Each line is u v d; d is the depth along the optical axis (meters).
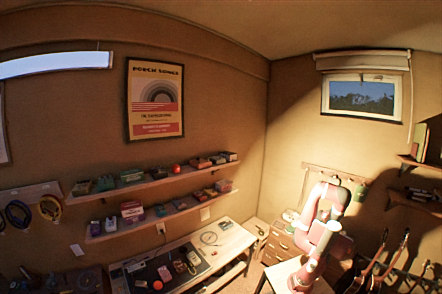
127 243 0.828
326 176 1.173
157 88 0.789
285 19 0.664
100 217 0.688
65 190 0.529
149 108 0.788
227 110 1.223
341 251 0.480
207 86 1.039
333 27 0.589
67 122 0.499
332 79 1.028
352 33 0.560
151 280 0.674
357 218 0.914
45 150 0.429
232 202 1.539
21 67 0.209
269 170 1.730
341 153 1.035
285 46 1.039
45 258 0.384
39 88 0.342
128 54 0.628
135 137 0.768
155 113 0.820
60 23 0.281
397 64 0.464
